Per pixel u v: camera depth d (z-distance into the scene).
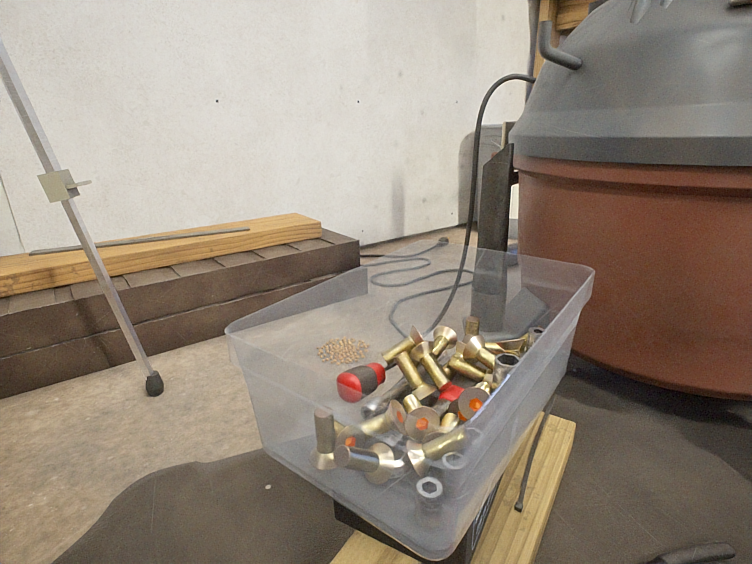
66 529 0.451
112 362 0.748
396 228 1.464
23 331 0.665
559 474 0.455
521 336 0.498
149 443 0.570
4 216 0.862
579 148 0.494
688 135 0.413
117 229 0.974
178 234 0.910
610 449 0.534
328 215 1.291
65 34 0.833
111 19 0.868
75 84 0.862
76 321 0.704
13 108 0.818
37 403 0.658
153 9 0.904
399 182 1.418
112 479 0.513
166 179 1.006
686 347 0.500
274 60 1.077
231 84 1.033
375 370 0.452
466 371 0.440
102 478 0.515
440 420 0.404
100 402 0.656
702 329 0.480
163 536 0.431
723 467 0.504
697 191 0.432
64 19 0.826
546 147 0.539
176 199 1.030
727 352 0.484
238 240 0.919
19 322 0.659
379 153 1.340
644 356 0.531
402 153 1.393
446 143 1.494
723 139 0.399
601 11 0.538
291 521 0.448
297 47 1.102
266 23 1.043
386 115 1.317
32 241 0.889
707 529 0.429
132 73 0.912
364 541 0.382
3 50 0.498
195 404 0.647
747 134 0.390
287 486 0.487
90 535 0.434
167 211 1.026
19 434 0.592
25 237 0.881
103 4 0.854
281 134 1.139
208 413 0.626
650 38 0.447
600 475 0.496
